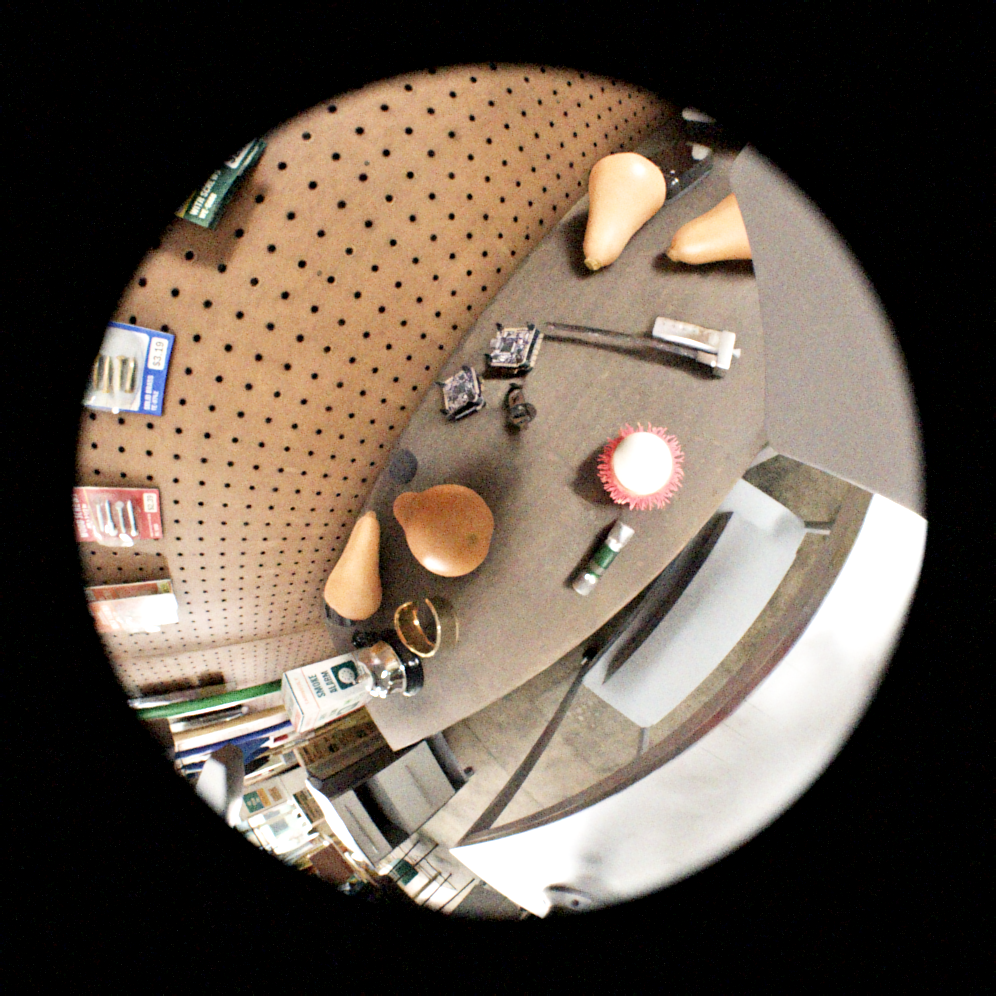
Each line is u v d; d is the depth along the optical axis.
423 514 0.168
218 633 0.253
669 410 0.154
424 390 0.276
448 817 1.291
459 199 0.147
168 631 0.179
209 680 0.280
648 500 0.145
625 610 0.932
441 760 1.211
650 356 0.161
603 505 0.174
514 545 0.207
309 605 0.376
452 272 0.198
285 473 0.221
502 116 0.096
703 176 0.115
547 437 0.200
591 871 0.117
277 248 0.101
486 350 0.238
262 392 0.161
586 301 0.188
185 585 0.182
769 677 0.101
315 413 0.208
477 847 0.193
